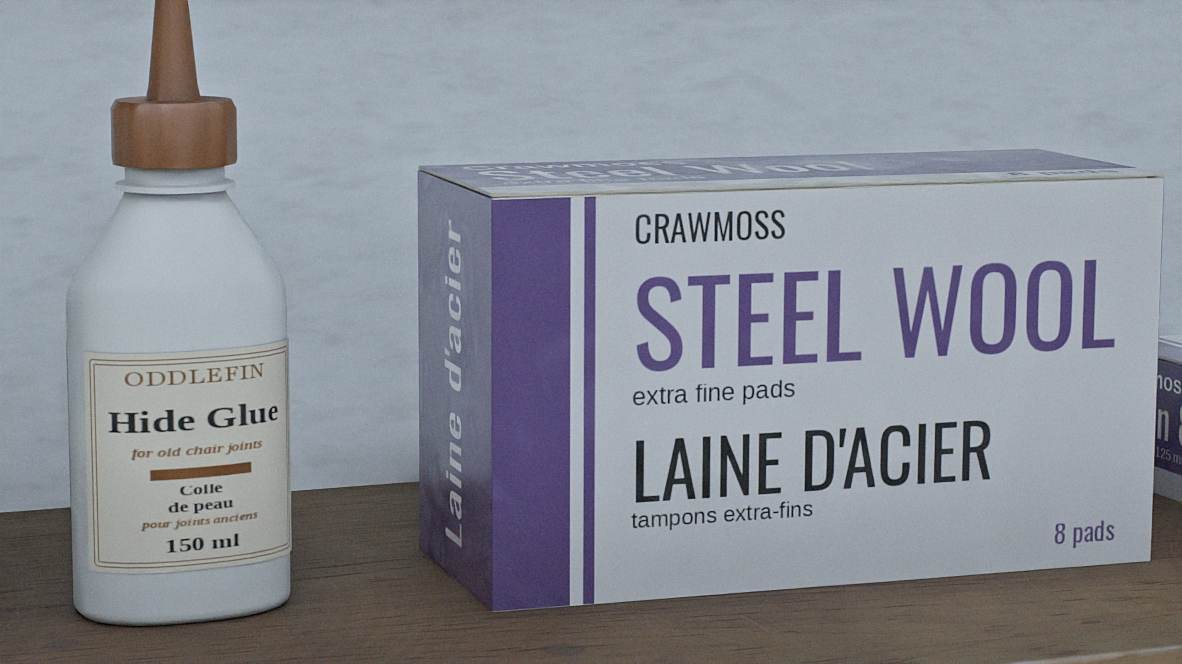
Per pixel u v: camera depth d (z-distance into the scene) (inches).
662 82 34.99
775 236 28.48
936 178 29.09
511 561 28.14
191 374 27.22
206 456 27.41
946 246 29.09
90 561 27.49
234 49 33.00
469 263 28.39
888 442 29.22
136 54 32.60
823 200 28.59
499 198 27.54
